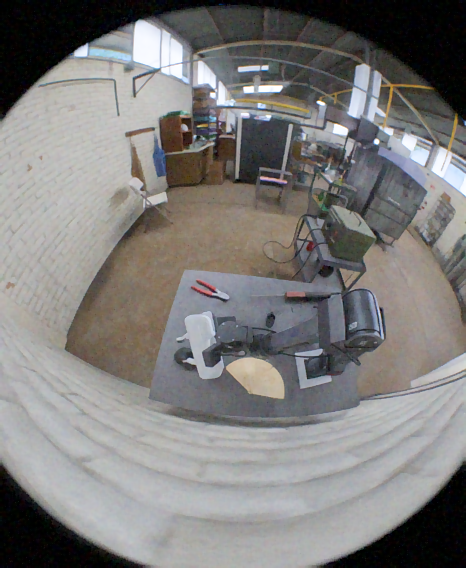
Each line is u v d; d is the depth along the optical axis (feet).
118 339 4.441
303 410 1.427
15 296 1.868
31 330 2.421
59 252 3.647
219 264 6.305
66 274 4.162
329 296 2.192
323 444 0.763
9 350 0.480
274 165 9.752
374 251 7.685
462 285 5.391
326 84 9.012
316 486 0.282
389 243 8.627
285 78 11.235
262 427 1.547
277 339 1.131
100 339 4.355
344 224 3.345
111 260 6.401
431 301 5.720
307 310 2.150
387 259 7.428
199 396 1.523
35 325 2.618
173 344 1.837
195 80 6.664
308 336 0.853
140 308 5.121
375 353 4.302
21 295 2.118
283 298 2.249
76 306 4.806
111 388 1.925
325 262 3.954
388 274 6.646
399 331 4.718
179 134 7.347
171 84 4.793
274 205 9.402
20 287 2.068
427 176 7.417
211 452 0.715
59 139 1.577
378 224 7.496
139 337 4.555
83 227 4.589
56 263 3.577
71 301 4.515
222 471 0.484
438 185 6.079
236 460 0.644
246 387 1.590
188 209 8.767
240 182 11.647
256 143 8.463
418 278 6.832
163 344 1.827
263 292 2.294
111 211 6.058
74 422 0.436
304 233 7.816
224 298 2.168
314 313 2.125
